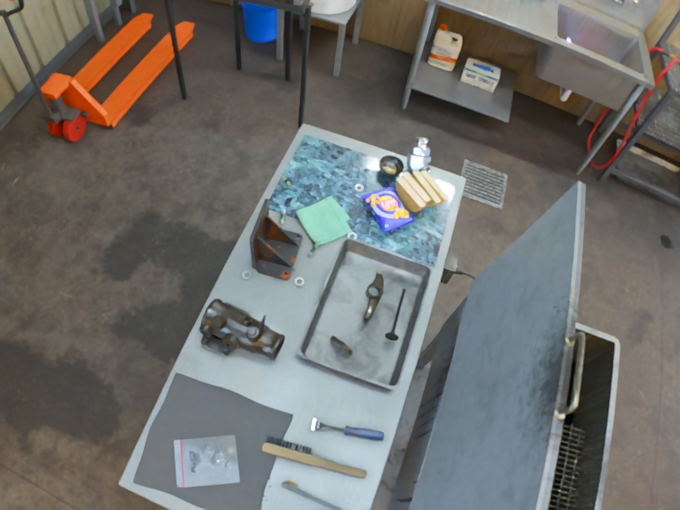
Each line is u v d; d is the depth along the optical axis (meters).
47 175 2.665
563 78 2.538
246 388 1.321
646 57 2.408
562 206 1.040
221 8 3.594
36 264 2.382
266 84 3.178
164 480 1.174
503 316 1.139
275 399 1.314
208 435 1.246
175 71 3.178
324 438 1.276
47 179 2.651
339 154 1.752
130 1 3.387
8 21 1.952
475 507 0.853
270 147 2.905
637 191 3.085
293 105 3.099
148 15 3.366
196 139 2.887
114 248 2.478
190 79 3.147
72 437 1.992
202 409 1.278
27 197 2.578
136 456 1.195
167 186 2.700
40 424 1.997
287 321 1.429
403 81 3.327
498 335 1.121
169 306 2.356
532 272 1.072
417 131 3.093
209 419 1.267
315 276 1.509
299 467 1.232
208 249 2.531
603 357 1.509
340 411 1.316
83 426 2.024
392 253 1.506
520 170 3.030
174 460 1.203
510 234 2.772
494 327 1.166
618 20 2.578
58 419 2.021
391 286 1.514
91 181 2.671
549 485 0.690
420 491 1.156
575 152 3.185
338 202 1.648
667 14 2.437
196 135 2.903
